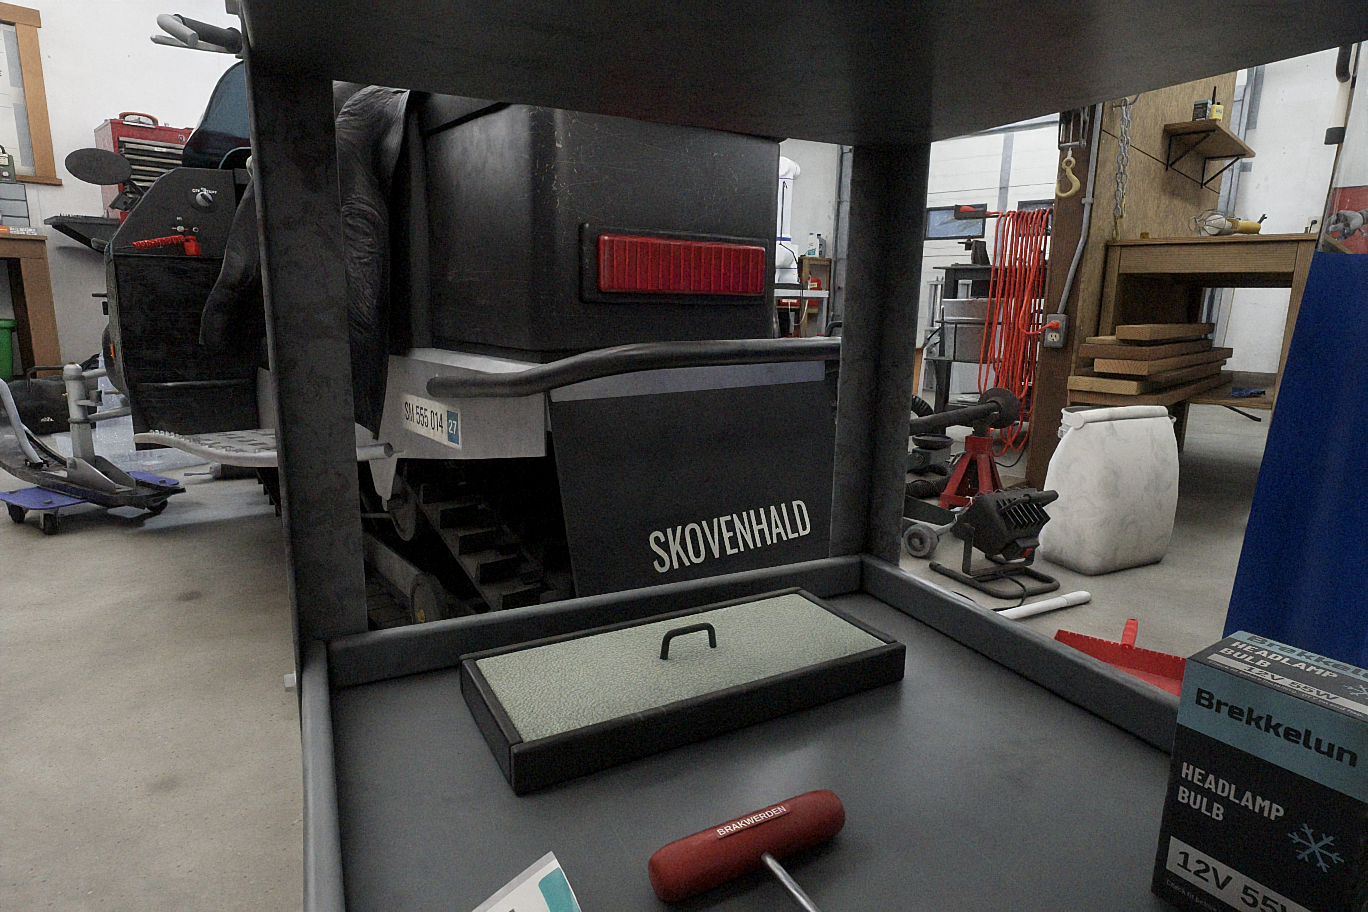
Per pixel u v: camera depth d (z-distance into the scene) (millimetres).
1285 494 1236
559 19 288
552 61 340
